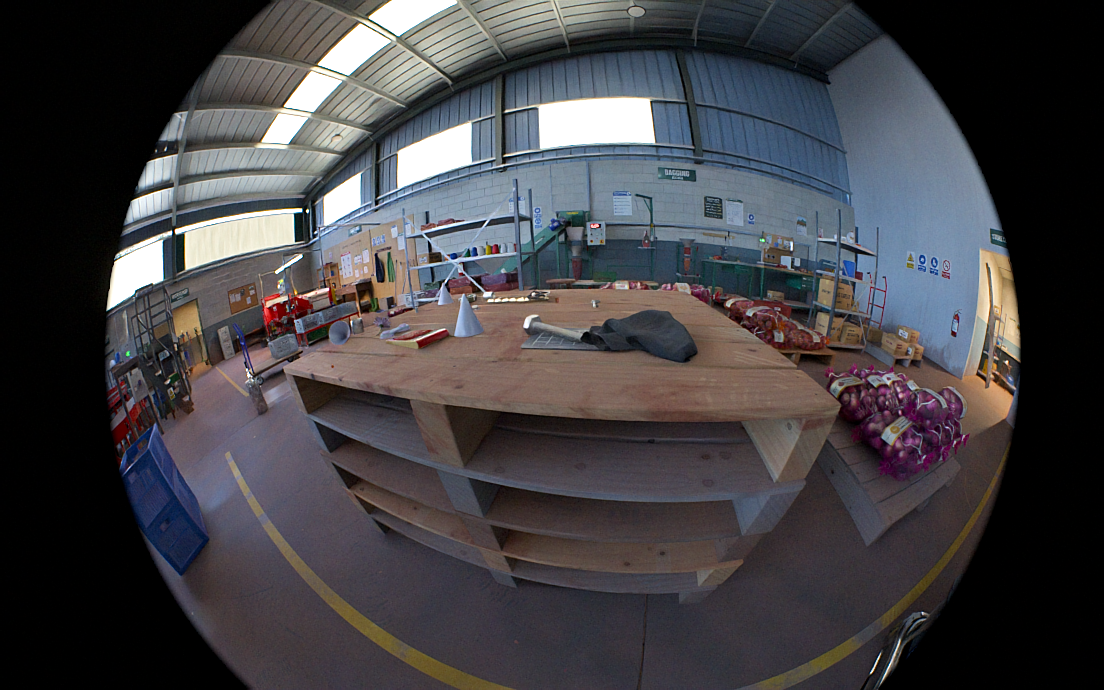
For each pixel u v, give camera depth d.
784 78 2.216
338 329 0.617
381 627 0.364
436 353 0.475
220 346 3.212
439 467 0.396
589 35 2.777
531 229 2.784
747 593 0.447
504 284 2.594
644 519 0.419
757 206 3.918
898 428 0.414
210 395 1.449
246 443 0.934
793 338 1.824
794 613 0.301
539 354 0.445
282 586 0.301
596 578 0.521
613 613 0.502
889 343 1.565
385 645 0.310
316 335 3.765
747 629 0.333
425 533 0.633
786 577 0.434
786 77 2.180
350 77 2.022
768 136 3.223
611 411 0.287
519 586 0.601
